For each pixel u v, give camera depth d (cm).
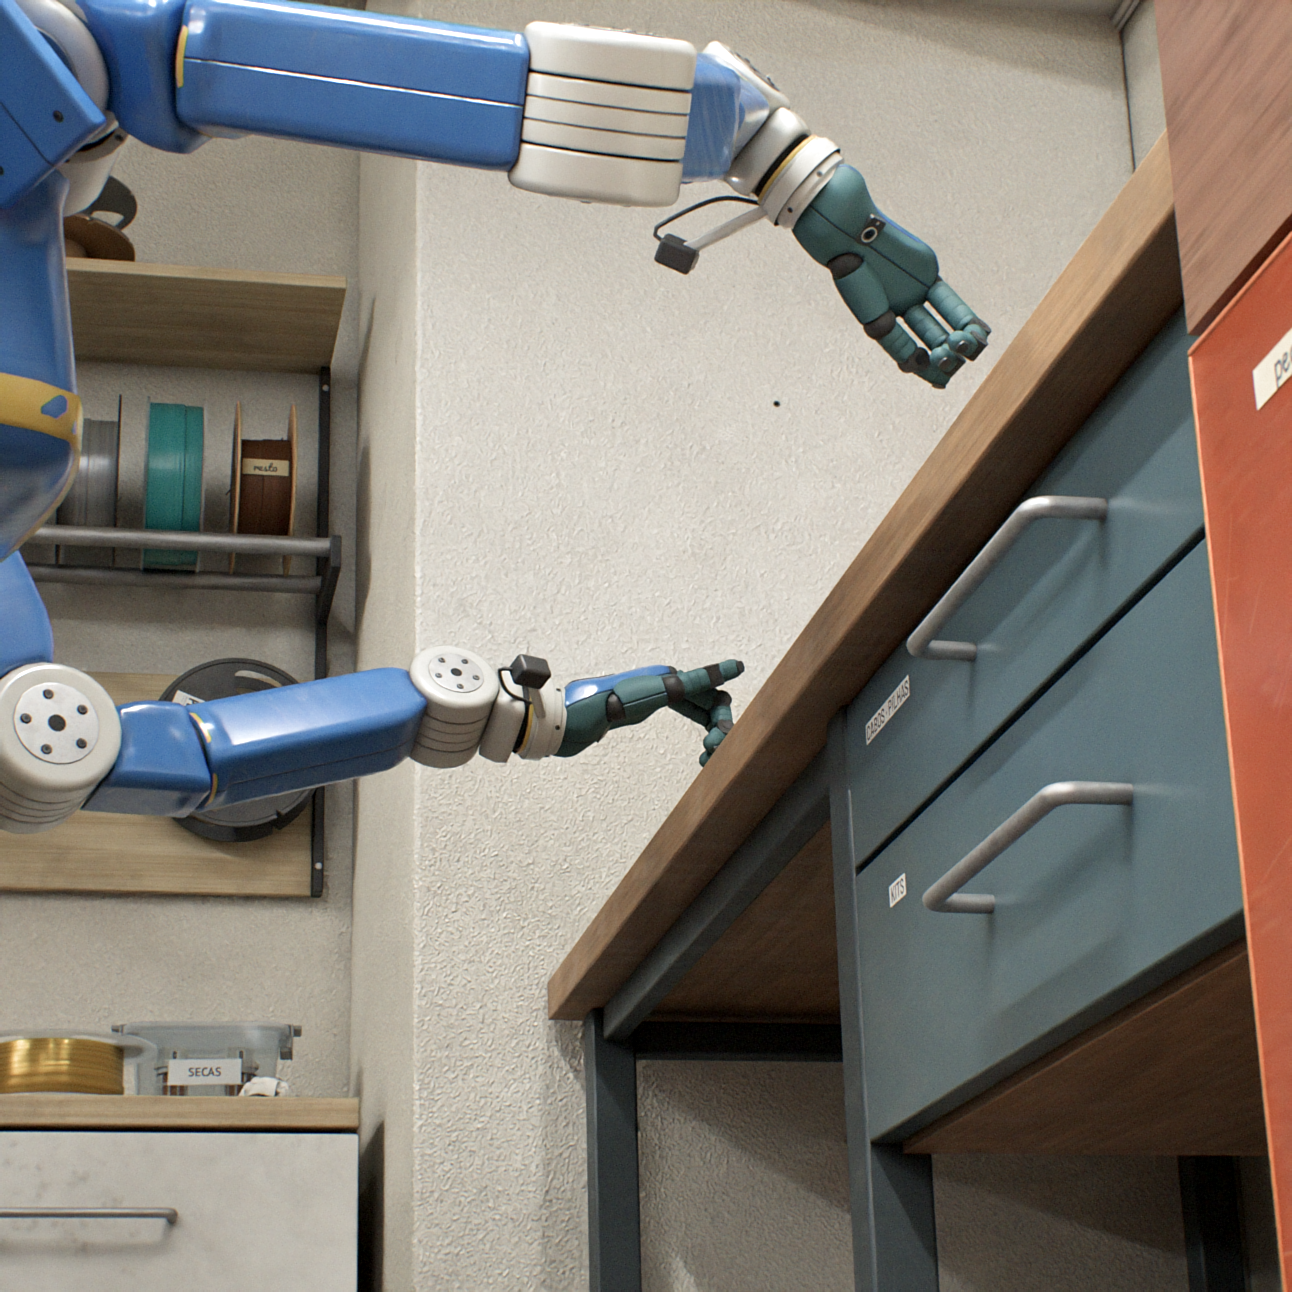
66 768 183.9
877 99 291.9
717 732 209.2
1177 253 111.3
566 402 272.6
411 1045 249.2
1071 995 124.3
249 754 192.3
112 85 155.2
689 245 180.0
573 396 272.9
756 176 177.9
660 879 202.7
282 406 334.9
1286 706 79.6
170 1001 307.8
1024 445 129.2
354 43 149.4
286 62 150.7
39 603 189.1
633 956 225.9
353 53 149.5
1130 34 298.9
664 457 272.6
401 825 265.5
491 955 252.0
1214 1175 250.2
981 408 130.5
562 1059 250.0
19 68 151.1
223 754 191.1
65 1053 268.7
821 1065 254.7
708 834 191.5
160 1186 262.1
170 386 332.9
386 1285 261.5
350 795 320.0
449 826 255.4
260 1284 260.9
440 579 263.5
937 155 291.0
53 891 309.4
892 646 155.4
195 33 151.6
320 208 345.1
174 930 310.6
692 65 148.0
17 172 155.3
